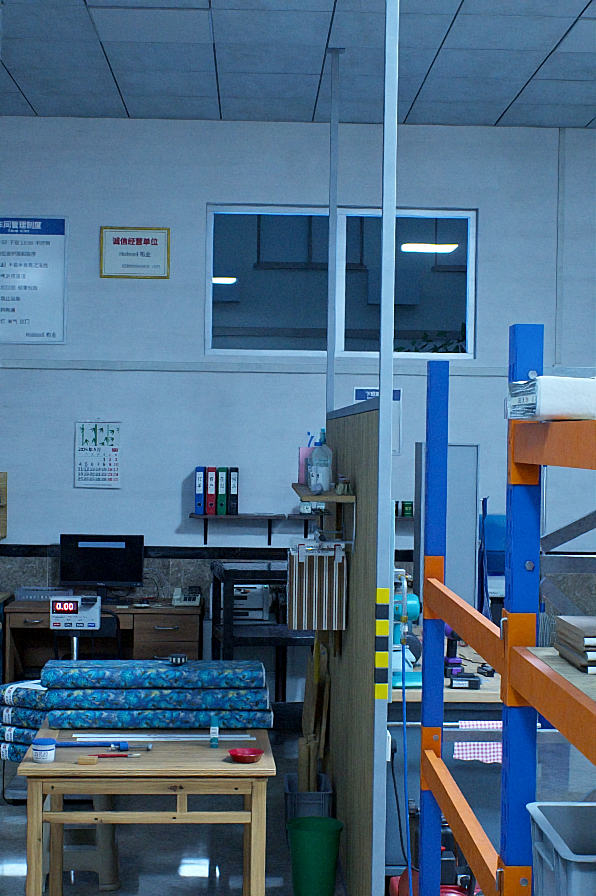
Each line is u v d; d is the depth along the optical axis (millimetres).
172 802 7042
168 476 9362
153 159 9332
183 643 8751
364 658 4875
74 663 5102
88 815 4452
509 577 2257
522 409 2059
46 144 9310
